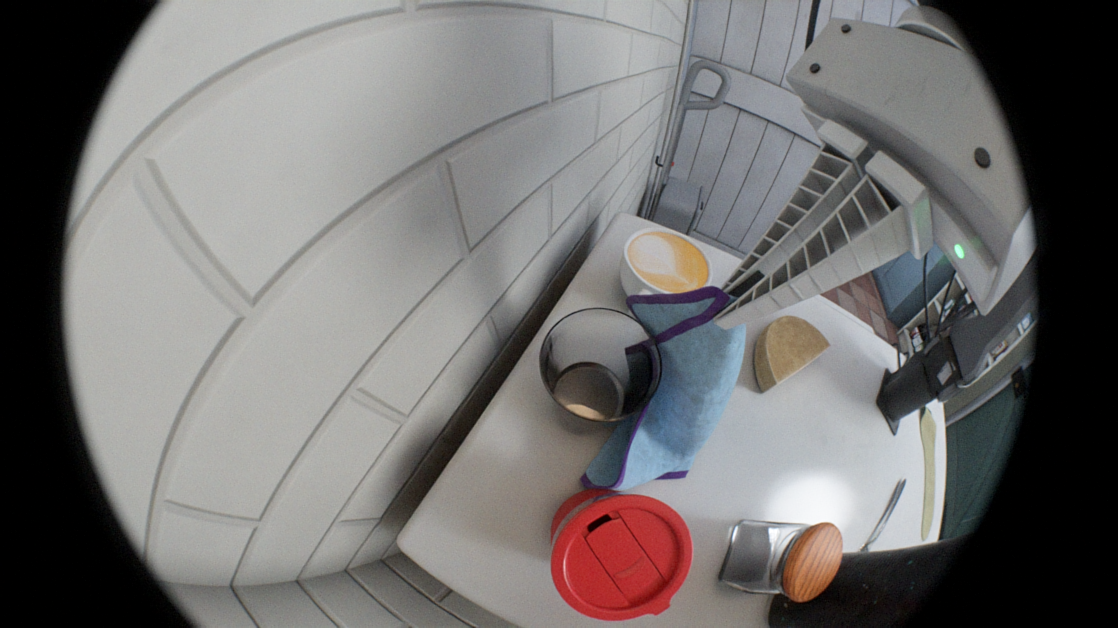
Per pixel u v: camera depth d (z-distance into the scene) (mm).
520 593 133
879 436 161
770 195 883
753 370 249
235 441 57
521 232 241
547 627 112
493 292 239
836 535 70
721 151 896
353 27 52
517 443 217
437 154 123
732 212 1048
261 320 69
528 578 143
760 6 397
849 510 121
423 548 152
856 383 216
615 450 206
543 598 131
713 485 183
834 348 254
